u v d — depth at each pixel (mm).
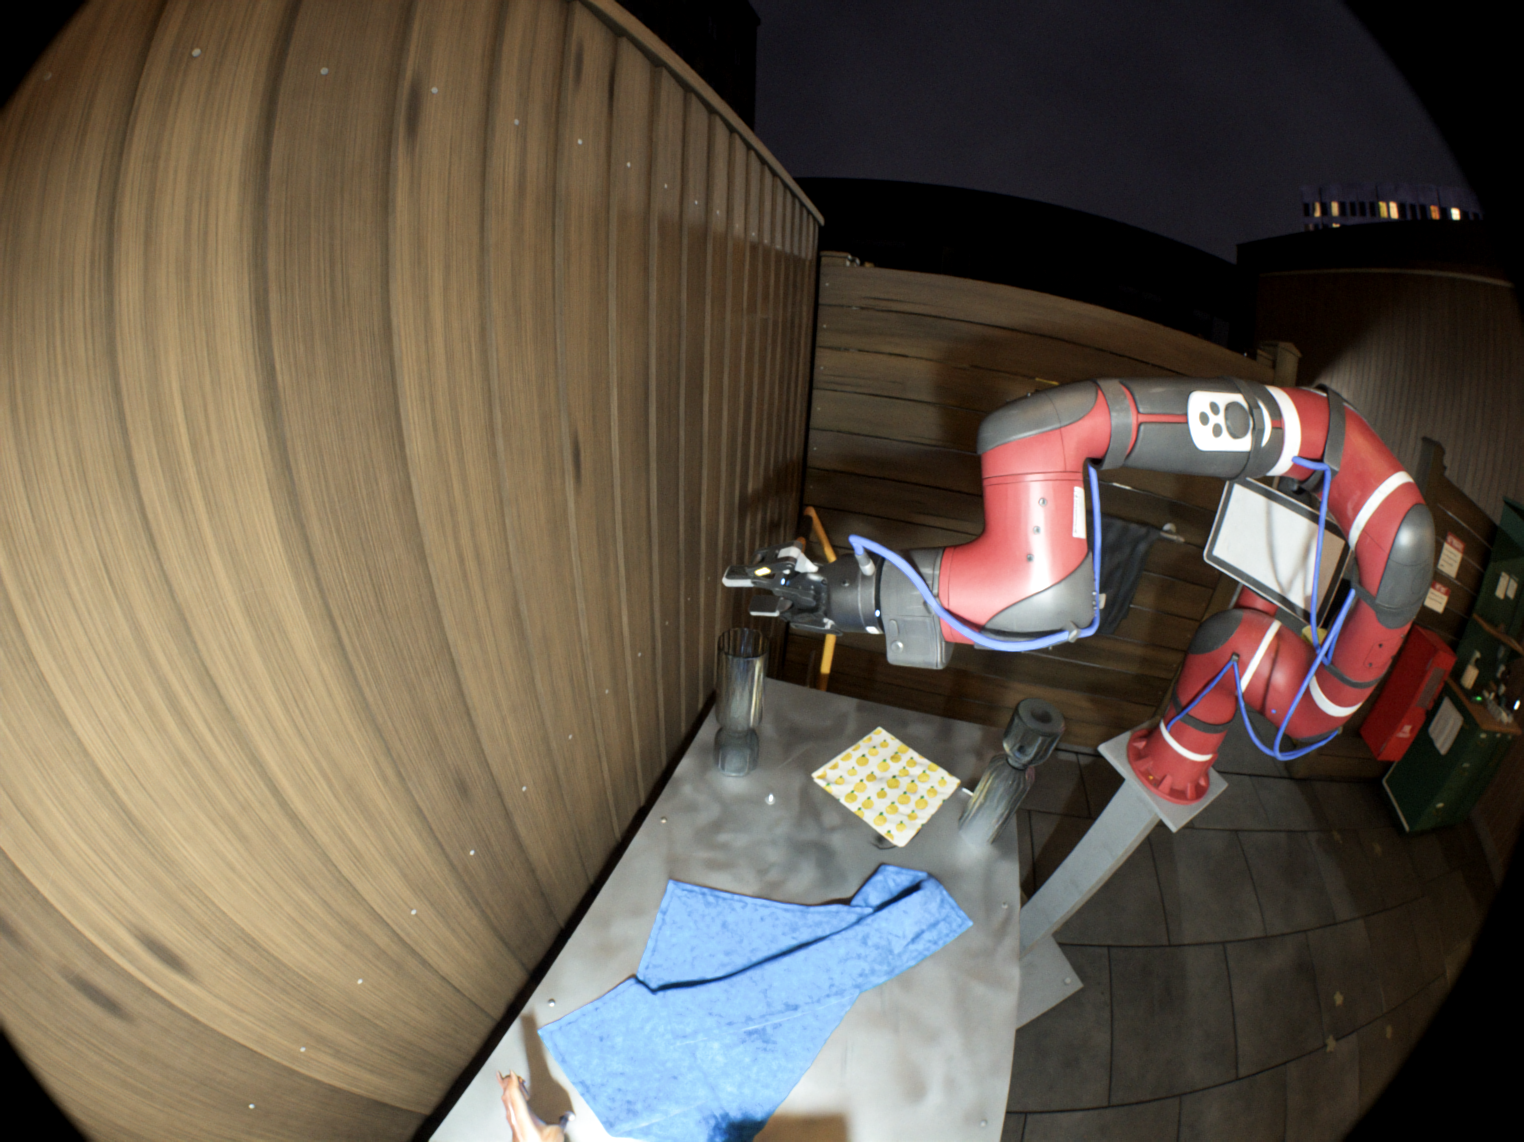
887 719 906
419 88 214
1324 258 2043
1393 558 154
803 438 1747
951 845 646
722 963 496
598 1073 360
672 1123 313
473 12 211
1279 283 3270
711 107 595
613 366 568
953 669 1969
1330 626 289
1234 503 533
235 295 174
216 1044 132
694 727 1168
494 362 390
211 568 198
